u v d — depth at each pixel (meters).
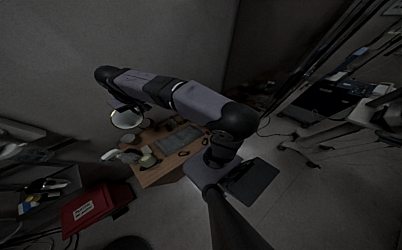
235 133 0.154
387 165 1.365
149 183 0.632
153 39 0.481
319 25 0.450
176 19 0.475
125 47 0.446
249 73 0.808
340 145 1.579
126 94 0.236
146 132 0.894
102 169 0.982
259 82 0.802
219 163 0.400
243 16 0.602
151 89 0.172
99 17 0.353
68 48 0.364
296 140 1.501
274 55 0.626
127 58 0.478
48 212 0.994
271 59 0.650
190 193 1.283
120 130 0.762
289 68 0.620
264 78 0.757
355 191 1.206
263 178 0.345
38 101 0.416
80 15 0.330
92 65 0.429
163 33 0.486
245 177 0.350
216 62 0.810
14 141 0.424
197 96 0.158
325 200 1.168
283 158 1.499
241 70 0.836
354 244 0.954
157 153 0.759
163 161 0.717
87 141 0.674
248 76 0.830
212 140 0.234
